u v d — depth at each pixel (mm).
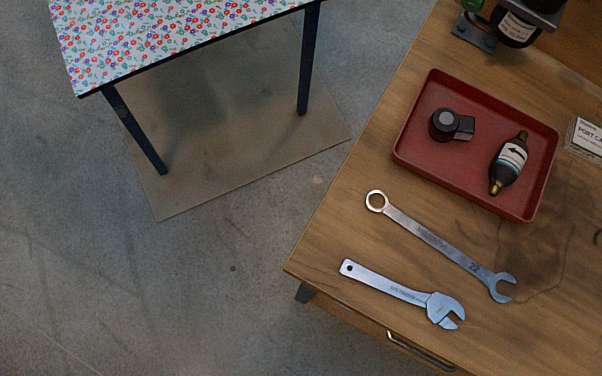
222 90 1811
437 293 752
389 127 832
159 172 1682
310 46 1356
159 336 1586
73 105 1782
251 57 1850
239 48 1858
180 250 1662
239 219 1697
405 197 802
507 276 768
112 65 1022
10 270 1615
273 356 1586
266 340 1598
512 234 793
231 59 1845
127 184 1713
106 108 1783
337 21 1912
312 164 1757
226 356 1579
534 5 656
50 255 1637
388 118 837
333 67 1858
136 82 1807
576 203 812
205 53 1848
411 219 786
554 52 834
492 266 779
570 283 775
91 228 1668
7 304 1584
